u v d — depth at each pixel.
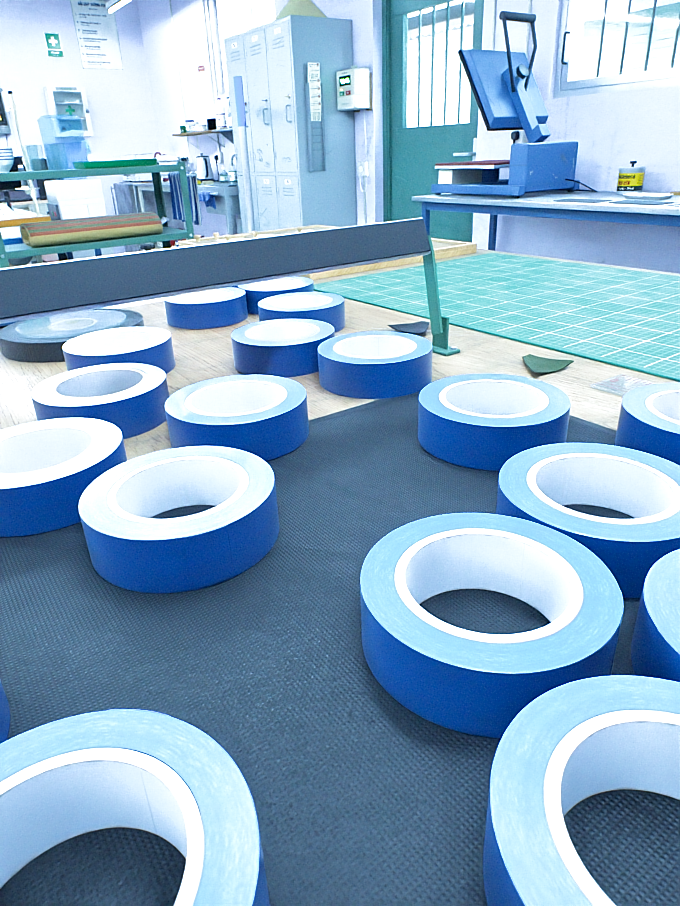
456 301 0.970
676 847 0.216
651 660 0.268
